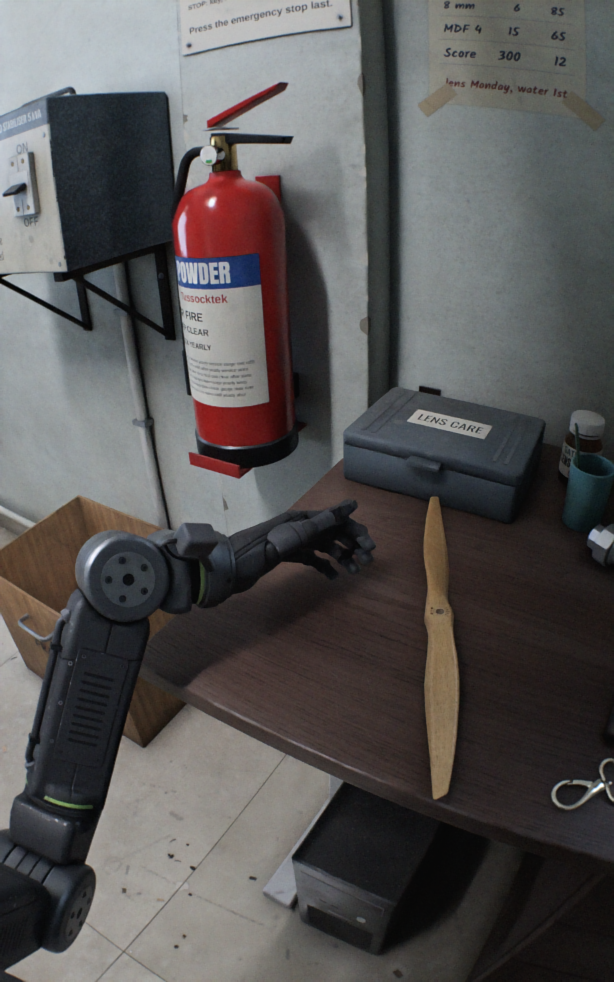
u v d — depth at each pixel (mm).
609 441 760
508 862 951
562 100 559
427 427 707
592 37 488
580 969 460
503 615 527
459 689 460
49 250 791
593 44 493
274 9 594
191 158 680
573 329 714
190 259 681
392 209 763
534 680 459
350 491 718
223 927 878
